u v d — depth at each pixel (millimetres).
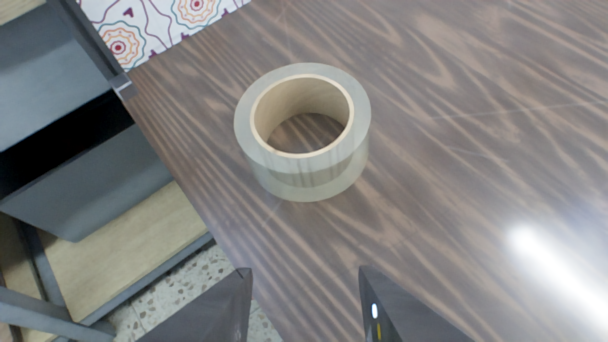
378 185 335
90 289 906
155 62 439
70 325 873
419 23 421
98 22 384
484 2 426
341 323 285
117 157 847
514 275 287
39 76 470
